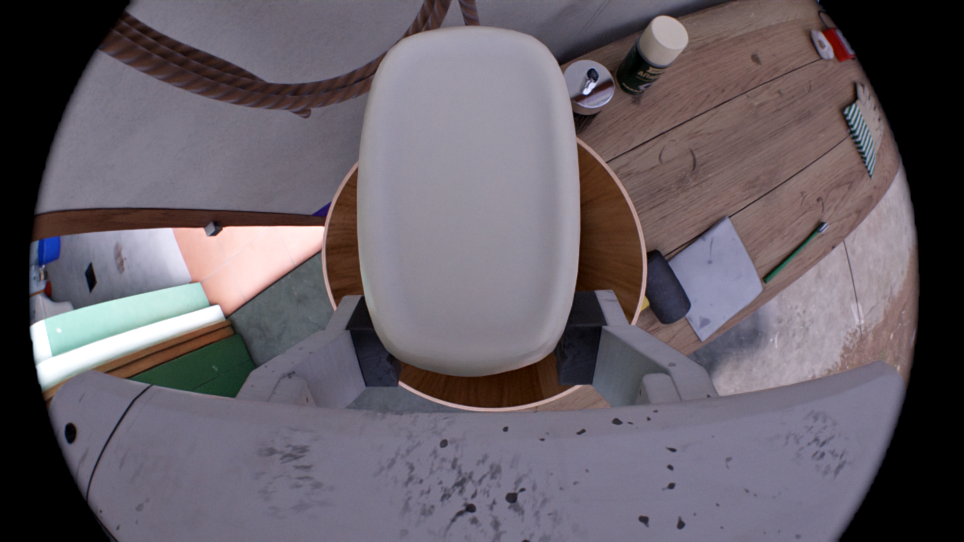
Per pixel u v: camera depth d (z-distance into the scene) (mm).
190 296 1471
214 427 51
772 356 1389
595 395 615
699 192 561
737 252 557
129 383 59
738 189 553
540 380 352
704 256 567
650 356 73
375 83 68
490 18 384
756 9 495
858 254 1281
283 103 220
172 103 229
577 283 470
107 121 181
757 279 562
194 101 248
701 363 1421
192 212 411
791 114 521
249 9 196
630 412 53
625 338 80
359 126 495
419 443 50
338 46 304
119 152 223
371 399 1553
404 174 69
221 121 300
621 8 487
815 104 509
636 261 297
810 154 526
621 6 479
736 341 1397
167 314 1296
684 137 552
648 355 74
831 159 520
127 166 248
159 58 119
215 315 1521
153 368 1023
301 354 79
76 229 240
